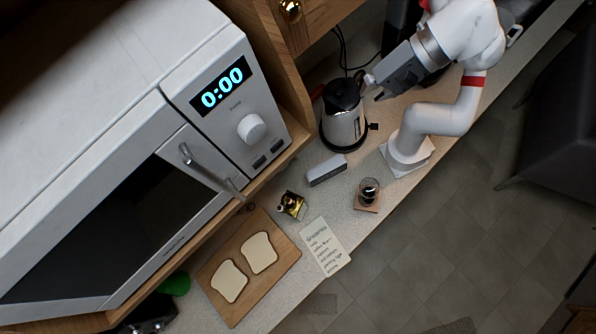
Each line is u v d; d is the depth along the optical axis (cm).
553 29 95.5
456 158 176.3
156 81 27.6
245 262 84.7
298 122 55.1
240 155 42.8
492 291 147.5
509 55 95.0
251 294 81.2
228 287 81.7
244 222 89.1
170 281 79.3
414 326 149.0
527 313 140.6
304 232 86.6
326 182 90.9
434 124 62.9
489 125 179.7
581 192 121.6
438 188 172.1
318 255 83.6
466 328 143.9
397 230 168.2
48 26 35.6
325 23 46.7
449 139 88.5
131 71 28.7
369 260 165.3
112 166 26.9
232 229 91.1
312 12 42.7
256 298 80.5
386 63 44.0
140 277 45.9
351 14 99.9
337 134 84.5
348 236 84.0
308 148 96.1
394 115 94.8
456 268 155.0
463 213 164.4
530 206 158.4
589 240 146.2
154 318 71.9
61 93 29.9
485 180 168.4
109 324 47.8
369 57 104.8
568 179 118.2
